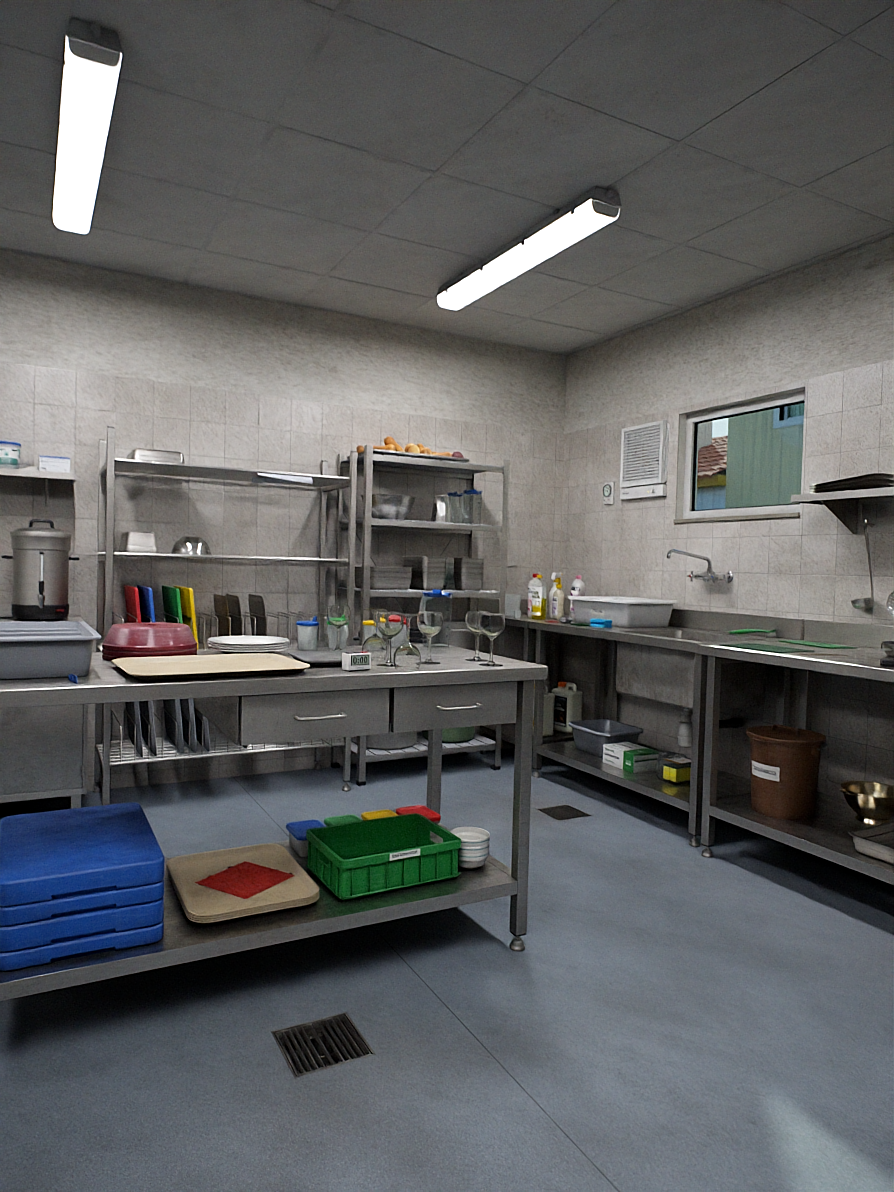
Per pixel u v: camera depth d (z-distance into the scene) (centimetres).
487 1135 162.7
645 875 304.6
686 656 348.2
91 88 223.4
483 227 330.3
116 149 275.3
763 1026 204.7
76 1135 159.5
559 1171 153.4
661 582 443.6
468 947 243.0
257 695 199.9
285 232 340.6
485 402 495.4
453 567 489.1
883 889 297.2
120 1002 207.8
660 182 288.2
